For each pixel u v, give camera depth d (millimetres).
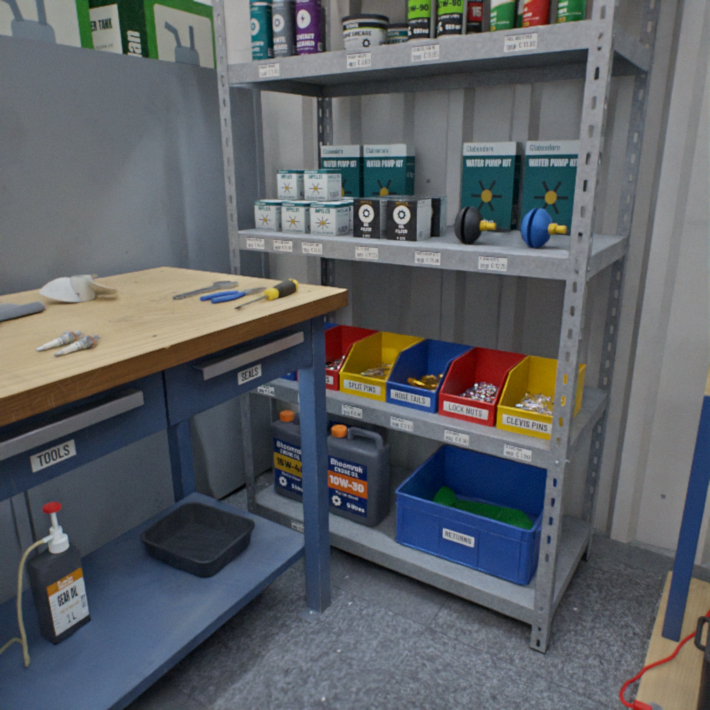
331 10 1984
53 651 1300
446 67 1635
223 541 1665
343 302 1453
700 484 1381
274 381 1840
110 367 938
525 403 1600
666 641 1512
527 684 1452
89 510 1763
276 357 1342
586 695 1421
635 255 1675
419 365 1798
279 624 1646
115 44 1715
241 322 1170
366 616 1673
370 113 2002
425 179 1956
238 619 1666
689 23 1450
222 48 1604
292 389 1785
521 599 1559
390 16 1881
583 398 1690
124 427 1030
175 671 1497
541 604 1506
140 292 1444
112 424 1009
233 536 1686
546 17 1233
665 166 1553
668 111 1523
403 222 1520
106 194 1648
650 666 1425
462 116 1805
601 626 1630
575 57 1490
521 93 1698
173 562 1555
